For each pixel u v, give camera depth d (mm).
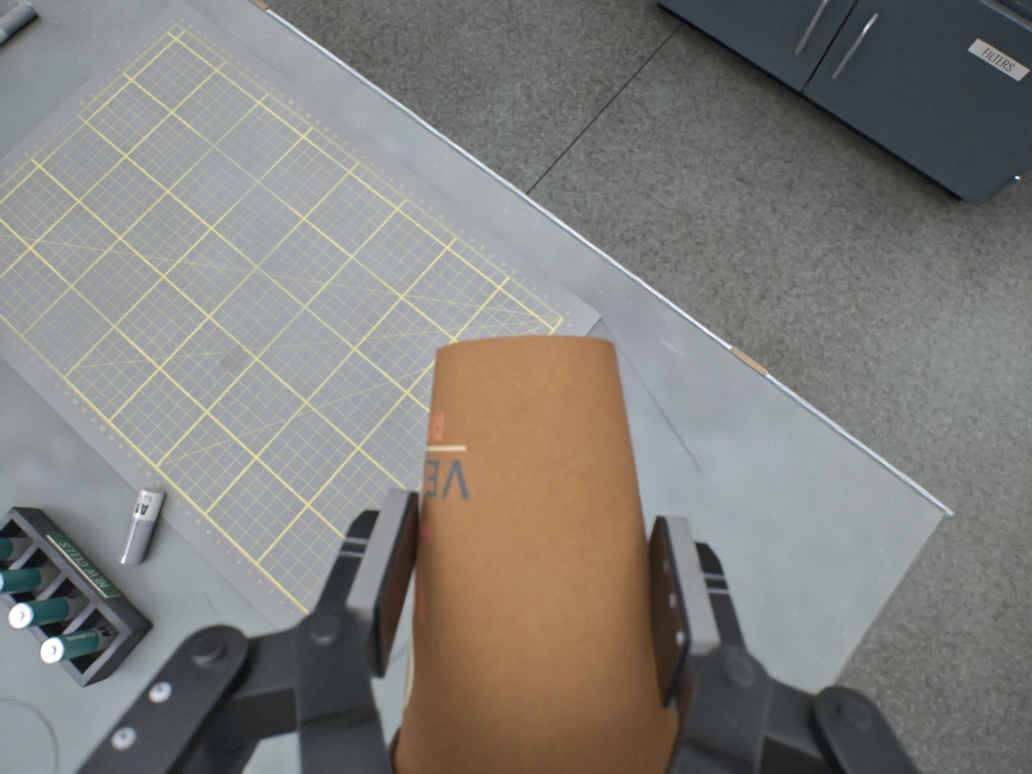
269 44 498
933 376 1292
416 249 450
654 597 141
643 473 413
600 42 1500
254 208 462
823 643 386
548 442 137
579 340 145
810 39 1235
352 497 411
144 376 434
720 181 1407
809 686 380
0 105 493
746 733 98
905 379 1293
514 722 126
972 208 1376
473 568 135
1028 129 1084
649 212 1394
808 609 390
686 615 119
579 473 137
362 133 477
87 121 484
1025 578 1197
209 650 101
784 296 1341
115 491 419
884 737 99
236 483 416
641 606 141
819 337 1318
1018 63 1010
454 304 440
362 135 473
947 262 1349
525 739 125
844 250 1361
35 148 479
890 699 1155
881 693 1158
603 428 144
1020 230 1361
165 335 441
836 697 105
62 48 504
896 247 1360
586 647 130
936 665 1166
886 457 1257
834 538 400
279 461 418
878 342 1312
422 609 144
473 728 128
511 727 126
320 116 478
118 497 418
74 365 438
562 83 1477
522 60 1495
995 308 1322
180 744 89
